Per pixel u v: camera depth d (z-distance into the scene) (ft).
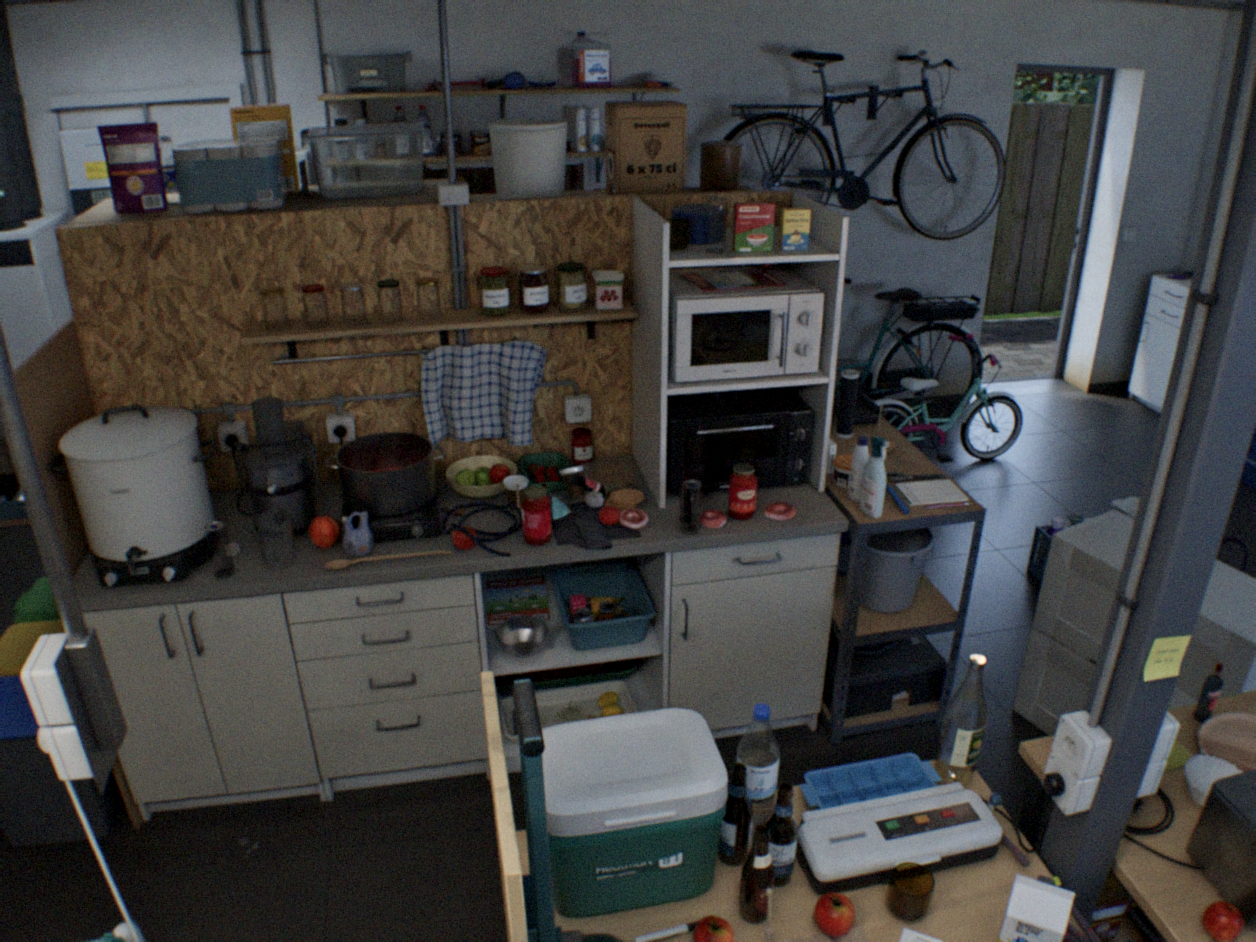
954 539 15.233
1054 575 10.470
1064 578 10.354
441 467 10.677
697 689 10.382
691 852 5.289
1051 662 10.749
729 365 9.485
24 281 13.686
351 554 8.904
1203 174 19.389
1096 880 5.628
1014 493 16.706
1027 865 5.592
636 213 9.753
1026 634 12.866
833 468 10.683
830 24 16.548
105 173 14.479
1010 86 17.762
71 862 9.031
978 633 12.899
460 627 9.370
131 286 9.106
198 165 9.044
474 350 9.978
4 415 3.161
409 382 10.181
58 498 8.395
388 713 9.615
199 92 14.637
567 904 5.292
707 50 16.288
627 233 10.033
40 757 8.690
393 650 9.335
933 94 17.504
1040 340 24.678
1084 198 20.287
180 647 8.776
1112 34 17.751
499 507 9.804
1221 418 4.253
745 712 10.686
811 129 16.198
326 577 8.665
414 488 9.293
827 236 9.439
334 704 9.426
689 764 5.225
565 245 9.940
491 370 10.193
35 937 8.181
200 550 8.697
